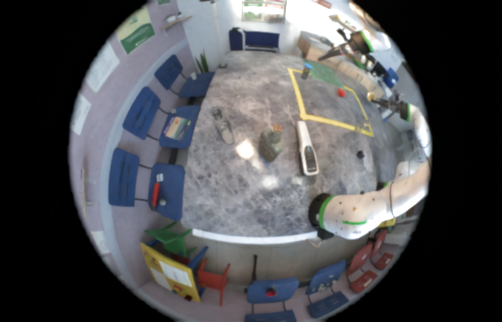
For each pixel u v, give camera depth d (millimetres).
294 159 435
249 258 868
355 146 456
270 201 387
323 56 281
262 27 781
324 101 544
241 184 406
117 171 390
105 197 247
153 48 448
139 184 668
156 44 449
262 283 463
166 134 826
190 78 1072
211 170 421
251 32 765
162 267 388
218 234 347
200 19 581
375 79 593
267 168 424
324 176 411
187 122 857
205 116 498
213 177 413
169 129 841
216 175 416
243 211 376
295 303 290
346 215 183
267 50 946
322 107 527
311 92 562
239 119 490
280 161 433
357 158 434
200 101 1476
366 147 455
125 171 468
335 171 416
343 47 172
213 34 864
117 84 276
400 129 1323
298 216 365
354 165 423
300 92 556
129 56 245
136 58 332
